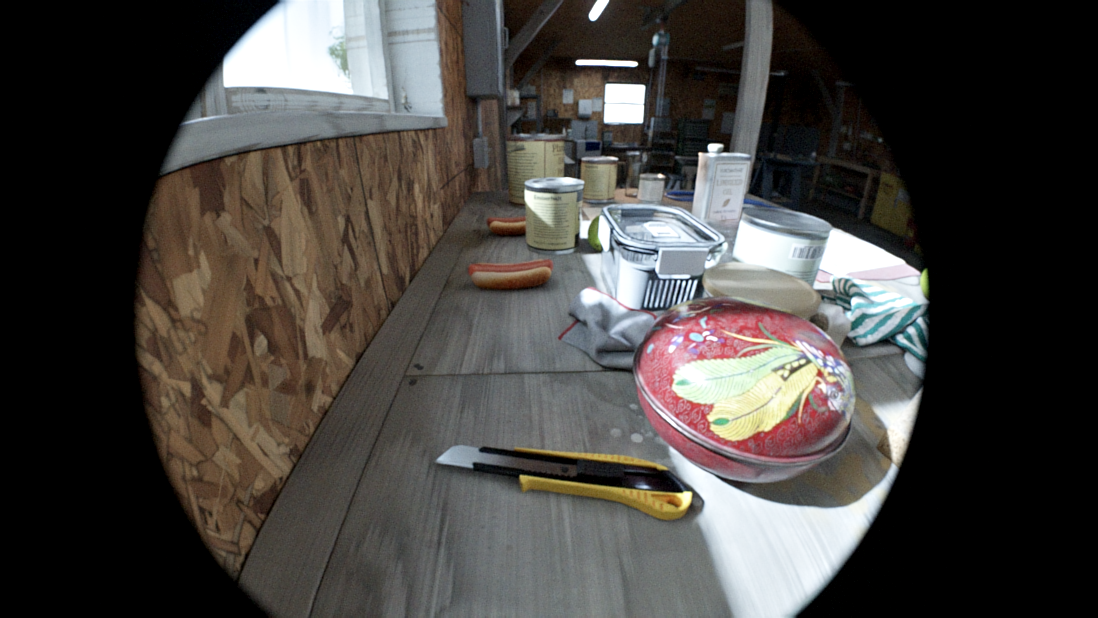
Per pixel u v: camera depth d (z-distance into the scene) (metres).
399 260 0.519
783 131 7.612
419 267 0.619
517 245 0.709
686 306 0.259
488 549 0.203
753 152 1.164
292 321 0.267
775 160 4.233
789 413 0.176
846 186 5.746
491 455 0.254
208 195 0.180
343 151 0.348
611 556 0.197
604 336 0.349
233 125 0.182
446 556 0.198
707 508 0.221
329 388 0.320
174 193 0.153
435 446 0.272
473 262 0.627
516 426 0.290
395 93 0.768
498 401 0.316
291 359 0.264
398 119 0.476
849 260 0.629
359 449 0.270
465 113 1.139
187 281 0.168
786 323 0.223
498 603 0.176
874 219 4.936
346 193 0.357
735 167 0.745
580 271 0.583
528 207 0.641
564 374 0.348
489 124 1.991
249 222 0.218
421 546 0.203
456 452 0.256
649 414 0.241
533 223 0.643
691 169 4.386
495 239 0.746
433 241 0.719
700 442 0.199
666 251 0.366
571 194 0.608
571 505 0.228
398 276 0.514
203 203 0.177
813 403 0.176
